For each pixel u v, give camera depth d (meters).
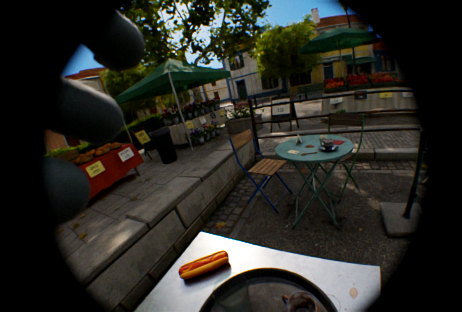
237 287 0.399
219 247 0.535
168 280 0.456
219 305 0.366
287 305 0.293
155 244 1.335
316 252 1.265
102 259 0.975
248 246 0.515
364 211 1.498
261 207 1.928
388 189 1.662
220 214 1.986
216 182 2.090
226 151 2.474
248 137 1.958
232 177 2.437
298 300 0.314
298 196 1.959
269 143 3.601
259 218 1.772
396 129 2.024
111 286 0.996
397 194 1.554
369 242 1.201
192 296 0.401
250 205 2.008
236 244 0.532
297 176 2.366
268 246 1.430
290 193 2.046
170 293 0.418
